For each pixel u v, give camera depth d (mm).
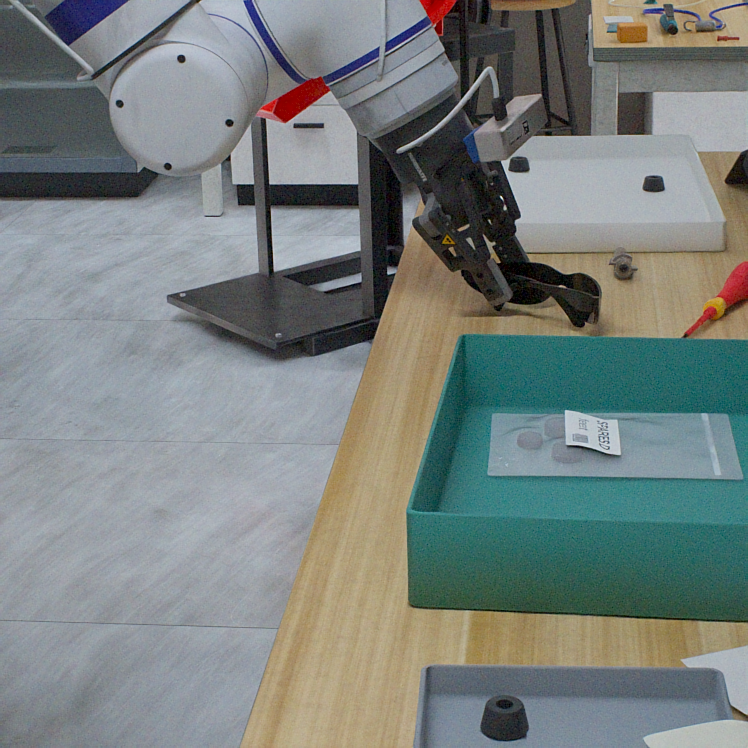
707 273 1536
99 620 2777
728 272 1537
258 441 3460
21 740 2450
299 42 1364
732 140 4916
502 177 1472
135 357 3947
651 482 1111
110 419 3593
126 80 1228
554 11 4987
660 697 862
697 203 1746
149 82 1227
